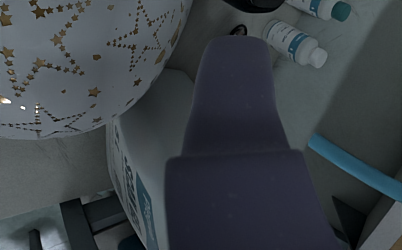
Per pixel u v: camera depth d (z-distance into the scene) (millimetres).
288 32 334
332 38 418
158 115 101
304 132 420
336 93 415
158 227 63
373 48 409
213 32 229
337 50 416
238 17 264
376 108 406
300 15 425
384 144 404
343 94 413
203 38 215
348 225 339
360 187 407
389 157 402
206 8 194
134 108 81
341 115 413
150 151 74
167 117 109
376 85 407
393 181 110
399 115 402
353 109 411
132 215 72
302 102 422
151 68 64
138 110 83
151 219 64
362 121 408
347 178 410
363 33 411
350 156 113
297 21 428
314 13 327
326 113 416
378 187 108
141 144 72
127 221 97
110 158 79
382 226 240
